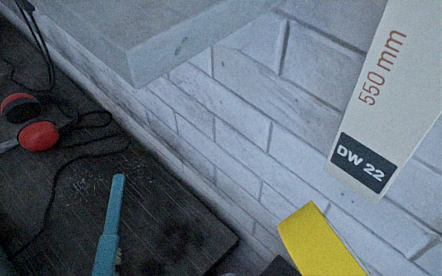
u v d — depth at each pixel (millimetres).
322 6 307
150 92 713
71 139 901
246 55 422
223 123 562
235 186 672
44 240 733
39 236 738
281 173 520
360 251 485
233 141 573
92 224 755
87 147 885
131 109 869
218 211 830
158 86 667
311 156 443
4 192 804
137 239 734
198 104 588
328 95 362
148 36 168
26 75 1055
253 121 494
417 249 398
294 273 556
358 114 309
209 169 719
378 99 283
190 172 816
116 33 169
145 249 721
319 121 395
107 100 980
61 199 793
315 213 265
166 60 182
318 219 258
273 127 467
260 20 372
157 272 692
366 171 345
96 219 762
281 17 349
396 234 410
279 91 416
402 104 270
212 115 574
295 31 346
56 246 725
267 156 521
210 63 490
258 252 791
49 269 696
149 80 181
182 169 846
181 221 759
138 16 178
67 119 944
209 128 610
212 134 615
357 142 330
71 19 189
